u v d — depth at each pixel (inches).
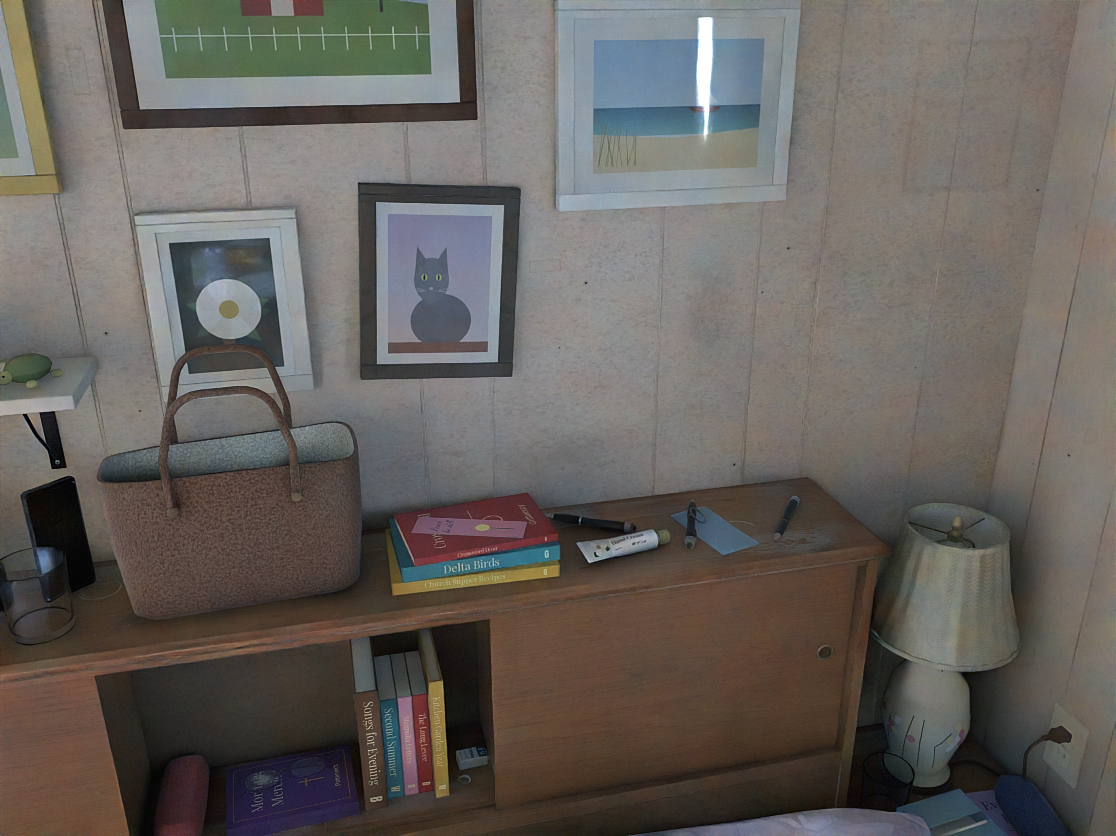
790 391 60.08
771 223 55.67
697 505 58.68
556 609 51.54
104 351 49.40
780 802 59.99
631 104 50.53
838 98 53.91
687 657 54.87
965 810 60.26
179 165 47.08
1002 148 57.49
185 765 56.68
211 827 54.63
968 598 58.02
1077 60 55.91
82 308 48.39
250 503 46.23
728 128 52.24
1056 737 61.20
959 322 61.22
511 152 50.67
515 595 49.62
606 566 52.16
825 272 57.66
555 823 56.17
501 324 53.05
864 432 62.55
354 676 54.25
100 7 43.93
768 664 56.51
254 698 58.04
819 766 59.67
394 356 52.31
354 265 50.84
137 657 45.42
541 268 53.35
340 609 48.48
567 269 53.73
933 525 63.56
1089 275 56.56
